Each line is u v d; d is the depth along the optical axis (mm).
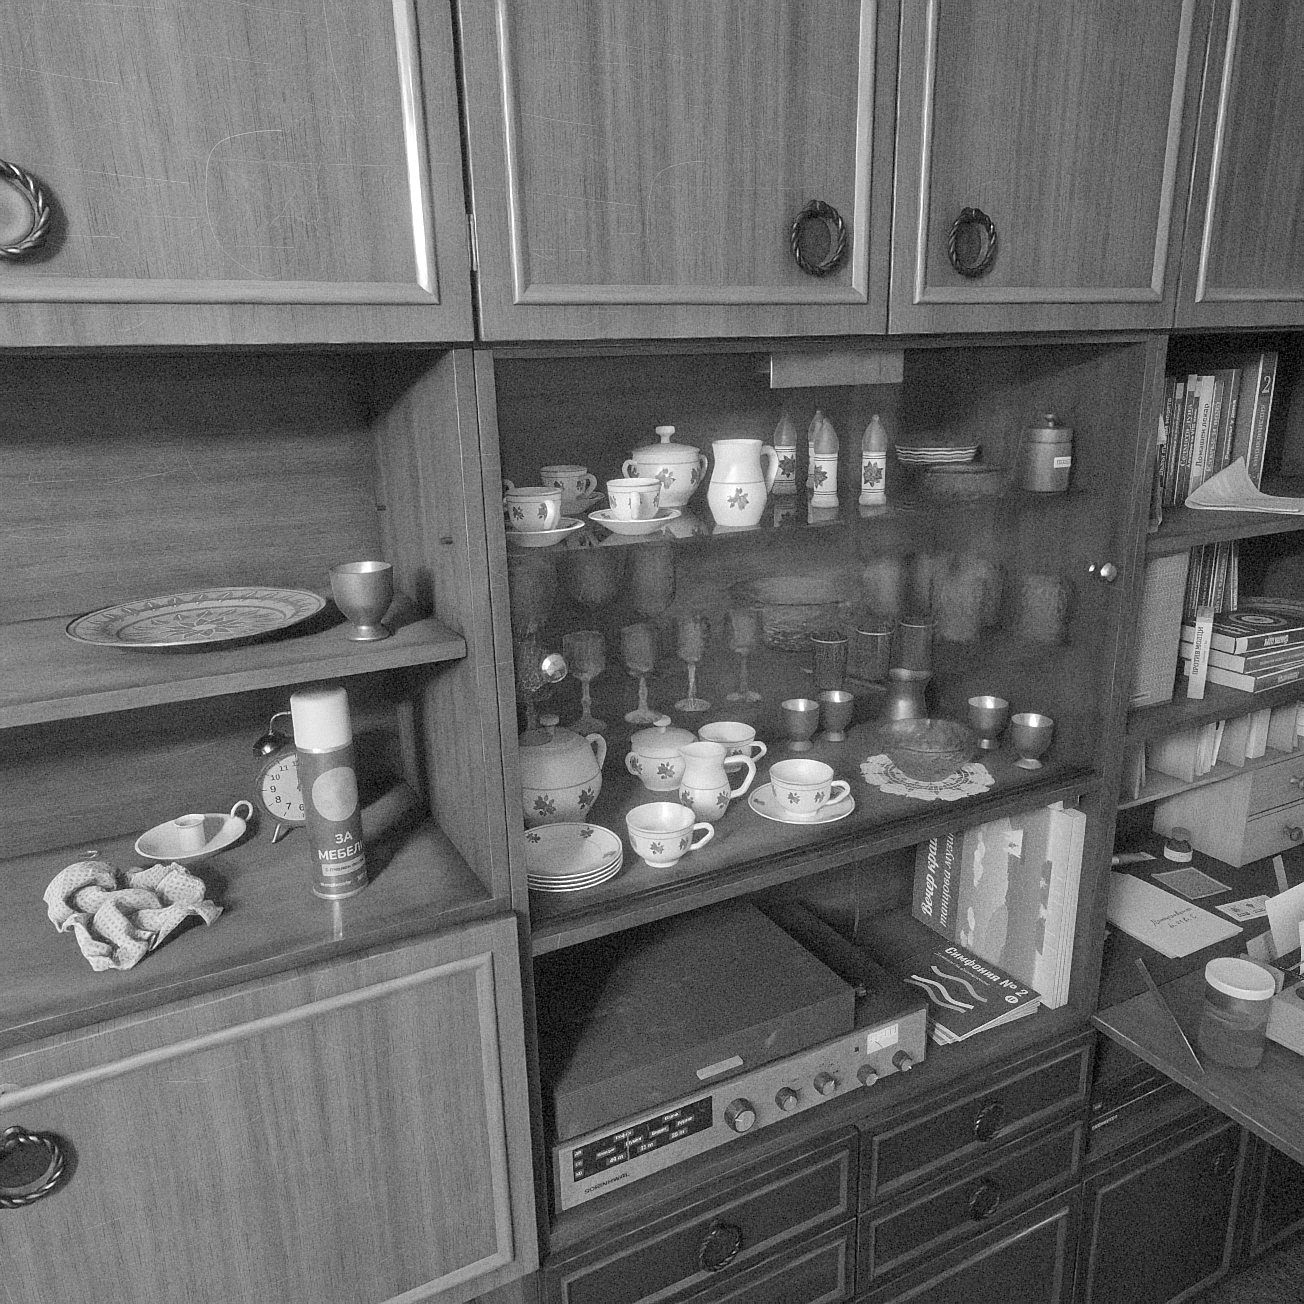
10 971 949
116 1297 943
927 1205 1467
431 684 1153
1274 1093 1404
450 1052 1046
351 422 1232
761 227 992
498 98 855
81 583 1141
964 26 1045
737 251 987
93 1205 914
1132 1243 1749
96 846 1191
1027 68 1093
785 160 988
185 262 779
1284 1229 1994
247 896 1069
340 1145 1013
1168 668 1559
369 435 1245
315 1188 1011
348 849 1049
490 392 928
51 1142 872
